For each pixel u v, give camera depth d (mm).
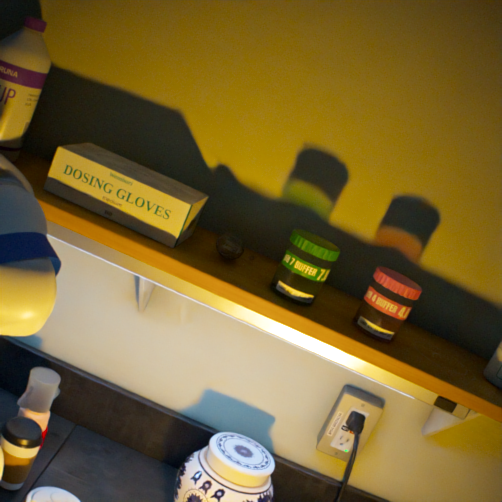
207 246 1019
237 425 1240
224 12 992
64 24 999
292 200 1096
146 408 1211
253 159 1074
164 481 1197
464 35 992
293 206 1099
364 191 1087
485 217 1094
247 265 1022
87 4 988
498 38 990
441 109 1035
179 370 1206
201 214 1030
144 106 1047
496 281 1131
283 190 1090
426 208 1093
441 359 1035
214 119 1053
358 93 1032
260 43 1008
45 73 924
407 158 1065
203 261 941
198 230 1081
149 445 1238
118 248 889
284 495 1265
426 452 1248
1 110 903
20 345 1179
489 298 1142
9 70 880
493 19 980
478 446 1241
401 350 981
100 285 1155
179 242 957
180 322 1175
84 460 1141
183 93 1039
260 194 1094
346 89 1030
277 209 1102
